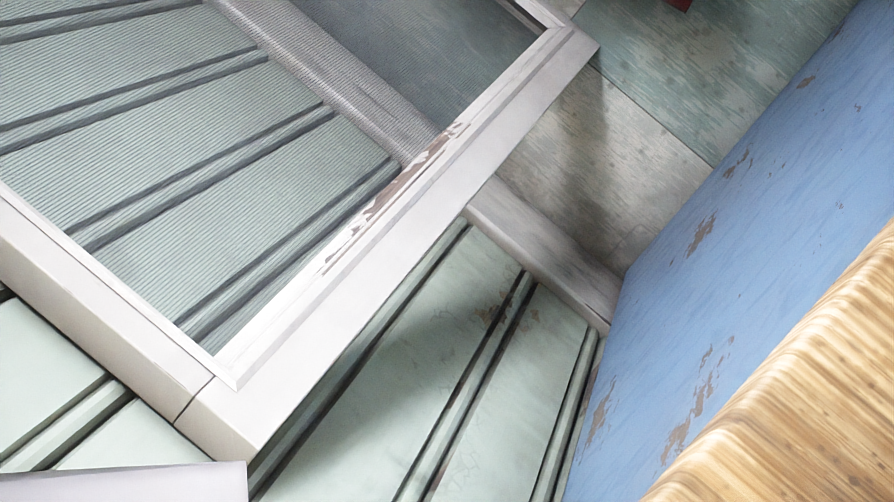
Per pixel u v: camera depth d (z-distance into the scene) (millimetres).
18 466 585
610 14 1356
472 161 1023
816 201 843
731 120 1358
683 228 1255
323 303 790
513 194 1370
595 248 1390
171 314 769
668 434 745
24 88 868
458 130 1047
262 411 696
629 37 1357
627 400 910
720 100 1357
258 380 710
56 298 677
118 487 65
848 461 578
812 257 749
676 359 868
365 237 861
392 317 974
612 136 1373
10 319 665
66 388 651
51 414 629
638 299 1184
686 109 1361
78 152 771
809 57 1342
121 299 692
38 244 685
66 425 629
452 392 936
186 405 678
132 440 652
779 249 837
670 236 1291
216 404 679
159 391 678
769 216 939
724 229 1059
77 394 653
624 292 1290
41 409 626
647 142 1370
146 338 683
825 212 800
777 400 577
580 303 1251
